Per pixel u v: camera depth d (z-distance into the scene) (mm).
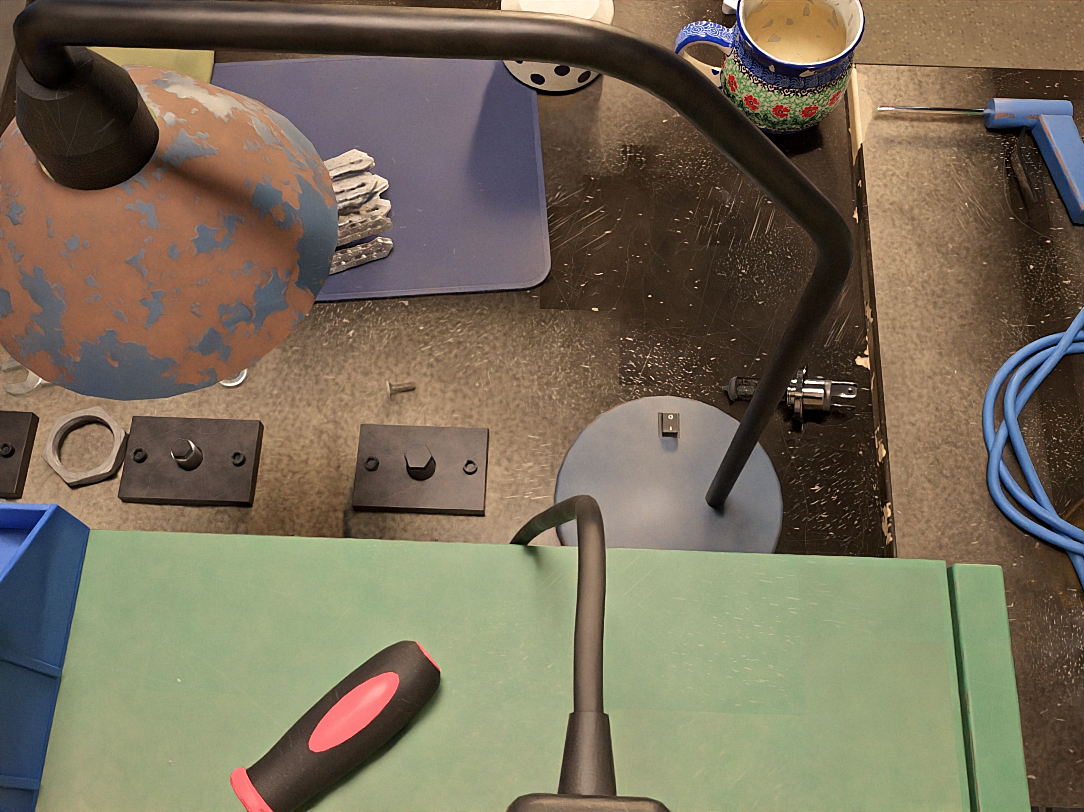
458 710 443
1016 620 779
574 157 861
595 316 810
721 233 837
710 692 447
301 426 776
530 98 876
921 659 452
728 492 700
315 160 439
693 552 468
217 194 383
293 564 465
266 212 399
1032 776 740
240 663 449
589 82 888
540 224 833
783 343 501
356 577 463
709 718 443
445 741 439
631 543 722
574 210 844
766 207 846
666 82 328
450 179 847
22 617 411
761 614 458
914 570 466
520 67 864
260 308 404
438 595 460
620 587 462
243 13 314
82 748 437
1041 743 748
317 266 421
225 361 406
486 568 465
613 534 725
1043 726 753
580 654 250
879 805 431
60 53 331
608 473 740
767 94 800
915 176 916
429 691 428
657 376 793
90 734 439
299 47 317
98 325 386
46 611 431
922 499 812
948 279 880
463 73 884
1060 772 742
